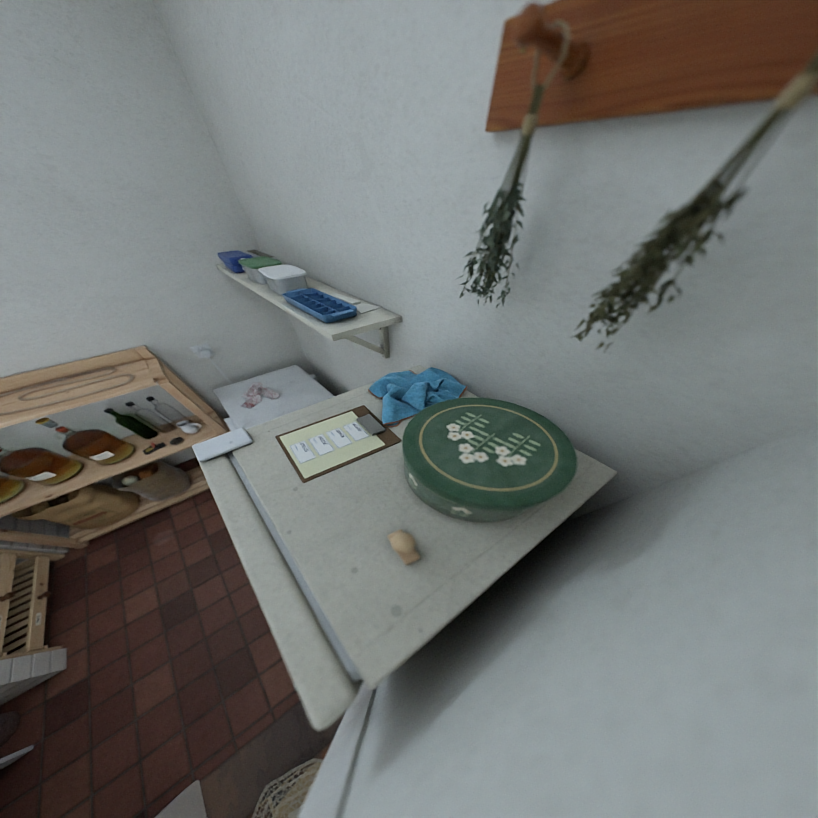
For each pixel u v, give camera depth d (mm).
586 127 290
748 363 306
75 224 921
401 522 421
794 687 112
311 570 372
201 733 1081
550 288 413
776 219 240
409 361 860
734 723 114
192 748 1053
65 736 1082
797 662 119
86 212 915
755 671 126
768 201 237
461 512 388
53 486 1322
